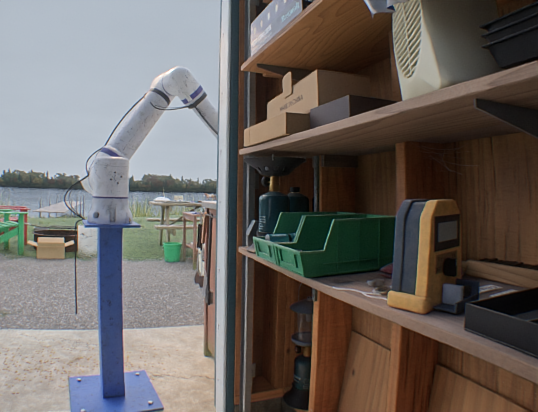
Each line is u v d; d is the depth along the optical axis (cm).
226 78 149.0
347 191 130.0
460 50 50.0
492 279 68.1
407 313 53.8
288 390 138.3
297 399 128.5
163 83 194.2
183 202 587.8
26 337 209.6
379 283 71.3
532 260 67.3
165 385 168.1
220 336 142.2
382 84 119.0
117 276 158.2
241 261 142.3
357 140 88.6
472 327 43.3
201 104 194.2
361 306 63.2
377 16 87.2
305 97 100.9
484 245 79.1
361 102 79.4
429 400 85.9
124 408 142.6
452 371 81.8
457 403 77.8
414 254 56.3
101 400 147.2
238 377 137.2
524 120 49.3
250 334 132.0
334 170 129.2
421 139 86.6
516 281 62.9
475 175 83.3
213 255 200.8
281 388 142.0
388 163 115.0
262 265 159.3
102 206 156.8
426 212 56.0
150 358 198.3
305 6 91.5
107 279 156.3
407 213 59.1
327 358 122.0
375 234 86.8
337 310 124.8
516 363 35.1
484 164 80.9
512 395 67.7
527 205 69.6
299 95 104.7
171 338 230.4
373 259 85.6
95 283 359.3
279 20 104.2
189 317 273.9
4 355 181.4
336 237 83.5
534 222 67.7
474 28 50.0
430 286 53.5
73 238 531.2
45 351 193.5
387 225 88.1
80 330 231.9
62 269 409.5
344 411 116.1
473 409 73.7
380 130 73.7
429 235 54.4
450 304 53.8
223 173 146.9
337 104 82.6
